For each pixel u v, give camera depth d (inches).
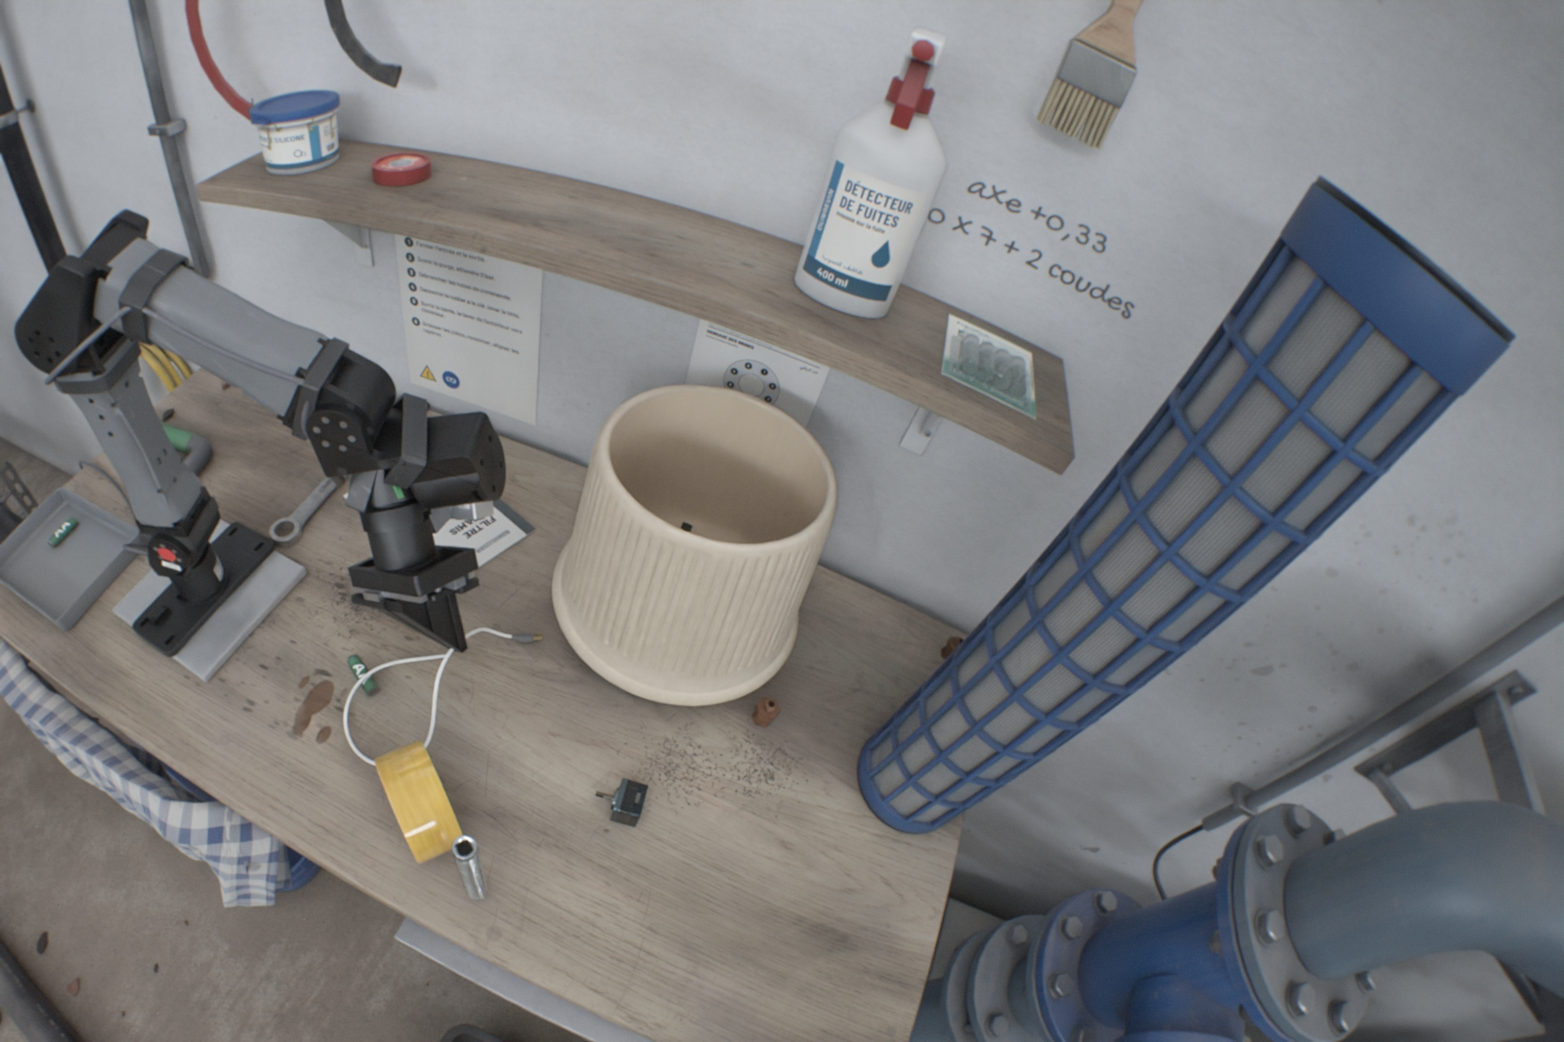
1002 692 18.95
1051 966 24.37
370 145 25.68
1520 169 6.83
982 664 19.76
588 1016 25.21
